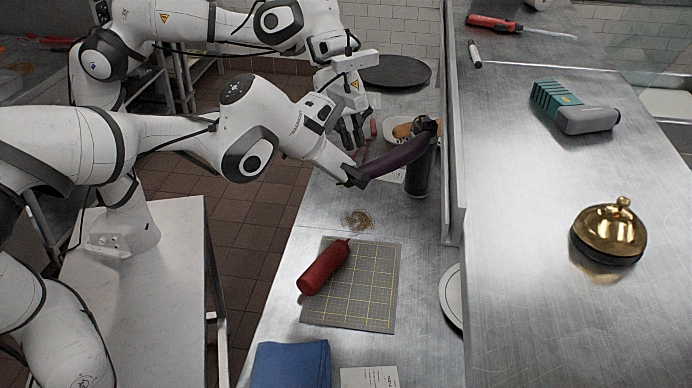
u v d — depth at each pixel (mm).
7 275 728
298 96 4046
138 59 1126
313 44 995
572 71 1011
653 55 3829
